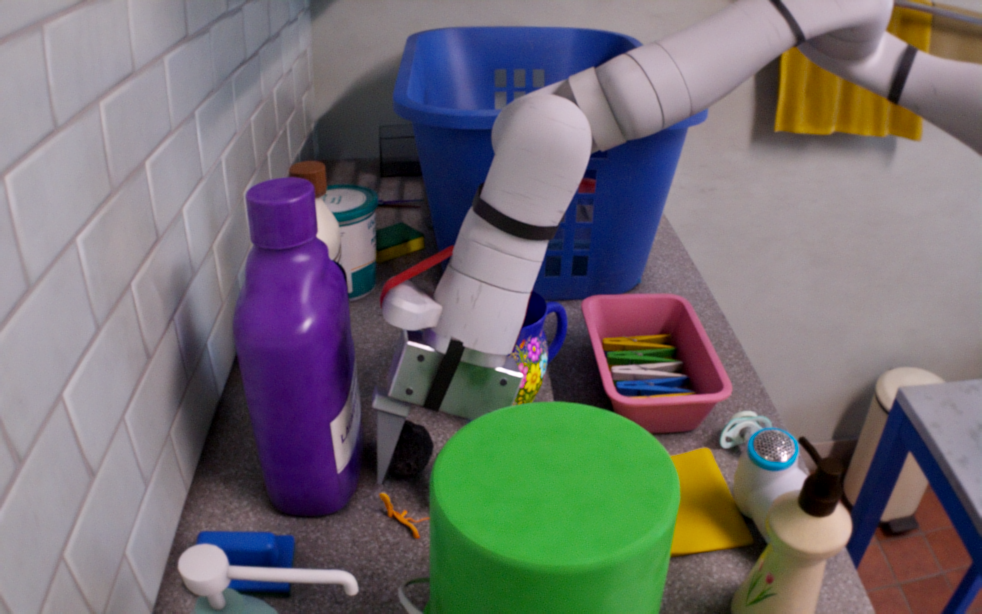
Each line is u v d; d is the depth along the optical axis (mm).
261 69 1025
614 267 1006
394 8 1398
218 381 827
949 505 678
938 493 703
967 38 1356
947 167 1596
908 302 1784
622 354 882
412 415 826
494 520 423
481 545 407
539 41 1345
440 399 633
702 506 692
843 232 1676
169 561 629
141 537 567
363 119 1507
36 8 391
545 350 791
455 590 440
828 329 1811
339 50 1433
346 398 671
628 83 582
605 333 931
